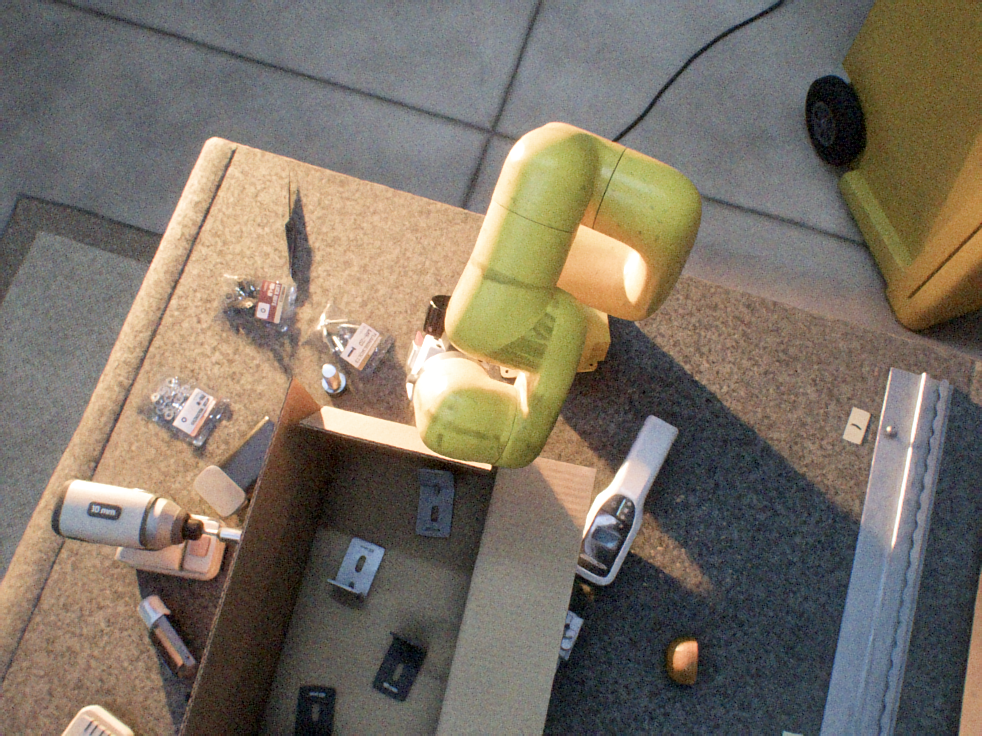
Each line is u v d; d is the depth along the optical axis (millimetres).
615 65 2420
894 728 1207
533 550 1083
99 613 1234
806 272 2263
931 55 1880
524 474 1112
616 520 1223
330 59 2411
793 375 1344
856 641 1237
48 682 1209
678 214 886
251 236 1392
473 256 861
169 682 1211
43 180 2299
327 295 1367
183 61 2402
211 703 982
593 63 2420
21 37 2414
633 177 886
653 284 981
